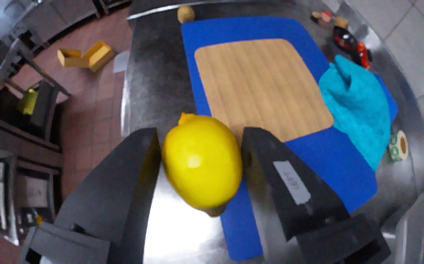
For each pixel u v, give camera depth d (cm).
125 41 150.2
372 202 20.6
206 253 19.5
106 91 129.4
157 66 28.9
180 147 8.6
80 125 119.2
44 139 91.6
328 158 21.7
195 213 21.3
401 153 20.4
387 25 21.7
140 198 6.4
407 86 21.5
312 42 29.7
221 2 36.7
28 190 64.4
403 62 21.4
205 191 8.6
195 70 26.3
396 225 13.2
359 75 21.4
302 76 25.9
